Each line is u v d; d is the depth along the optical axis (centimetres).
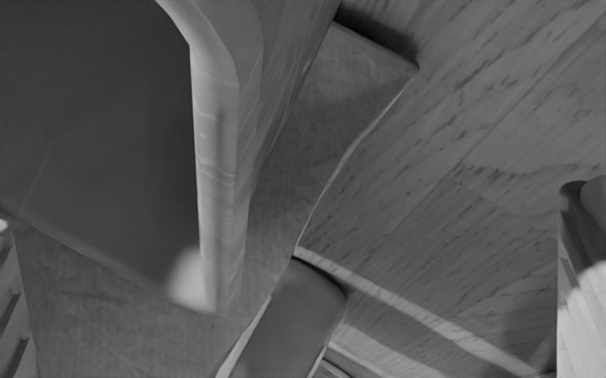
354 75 30.6
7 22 26.7
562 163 32.7
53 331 28.8
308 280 56.1
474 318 50.5
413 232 44.5
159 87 26.5
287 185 30.3
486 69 30.1
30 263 29.6
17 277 14.0
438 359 60.4
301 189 30.1
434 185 39.1
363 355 69.0
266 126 21.5
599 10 25.1
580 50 27.0
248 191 17.1
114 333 28.9
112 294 29.3
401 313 56.0
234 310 29.2
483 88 31.1
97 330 28.9
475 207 39.0
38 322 28.8
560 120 30.5
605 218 12.8
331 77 30.7
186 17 11.0
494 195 37.2
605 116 29.1
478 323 50.9
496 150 34.1
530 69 28.9
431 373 64.1
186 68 26.6
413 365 64.6
